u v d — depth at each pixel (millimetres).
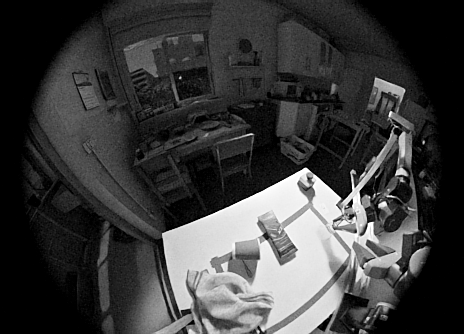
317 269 279
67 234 599
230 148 897
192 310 208
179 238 423
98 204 493
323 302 185
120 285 616
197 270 331
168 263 344
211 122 1351
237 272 323
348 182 1375
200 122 1439
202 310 208
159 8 418
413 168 315
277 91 1804
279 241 366
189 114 1395
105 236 1022
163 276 796
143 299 579
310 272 278
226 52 1199
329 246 326
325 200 477
